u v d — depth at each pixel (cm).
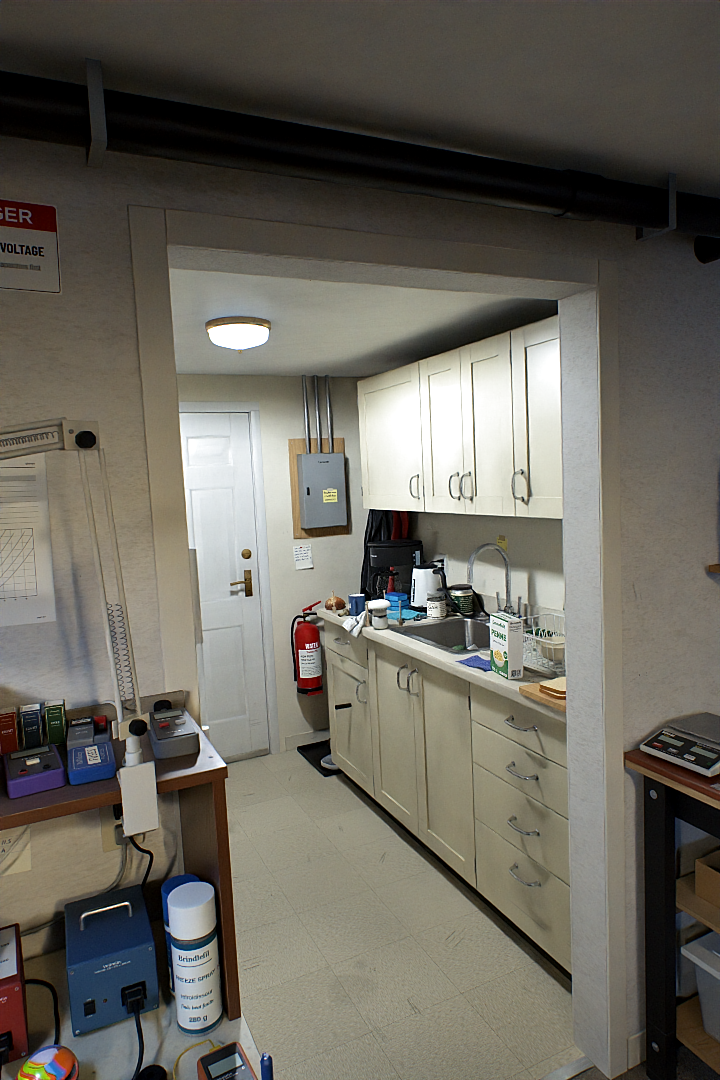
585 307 163.1
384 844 296.7
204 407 369.7
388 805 303.7
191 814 113.8
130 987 100.4
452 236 142.6
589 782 175.6
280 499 392.6
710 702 186.0
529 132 120.1
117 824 120.6
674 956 171.0
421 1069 184.0
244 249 123.5
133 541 119.6
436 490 294.9
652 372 169.0
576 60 99.4
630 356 165.6
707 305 175.6
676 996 188.0
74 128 95.0
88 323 114.3
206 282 200.5
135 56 93.5
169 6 84.0
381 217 135.5
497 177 123.2
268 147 105.6
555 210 132.8
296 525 396.7
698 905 167.8
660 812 167.2
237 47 92.6
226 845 97.9
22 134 94.2
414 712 274.8
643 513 170.8
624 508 168.0
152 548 121.0
